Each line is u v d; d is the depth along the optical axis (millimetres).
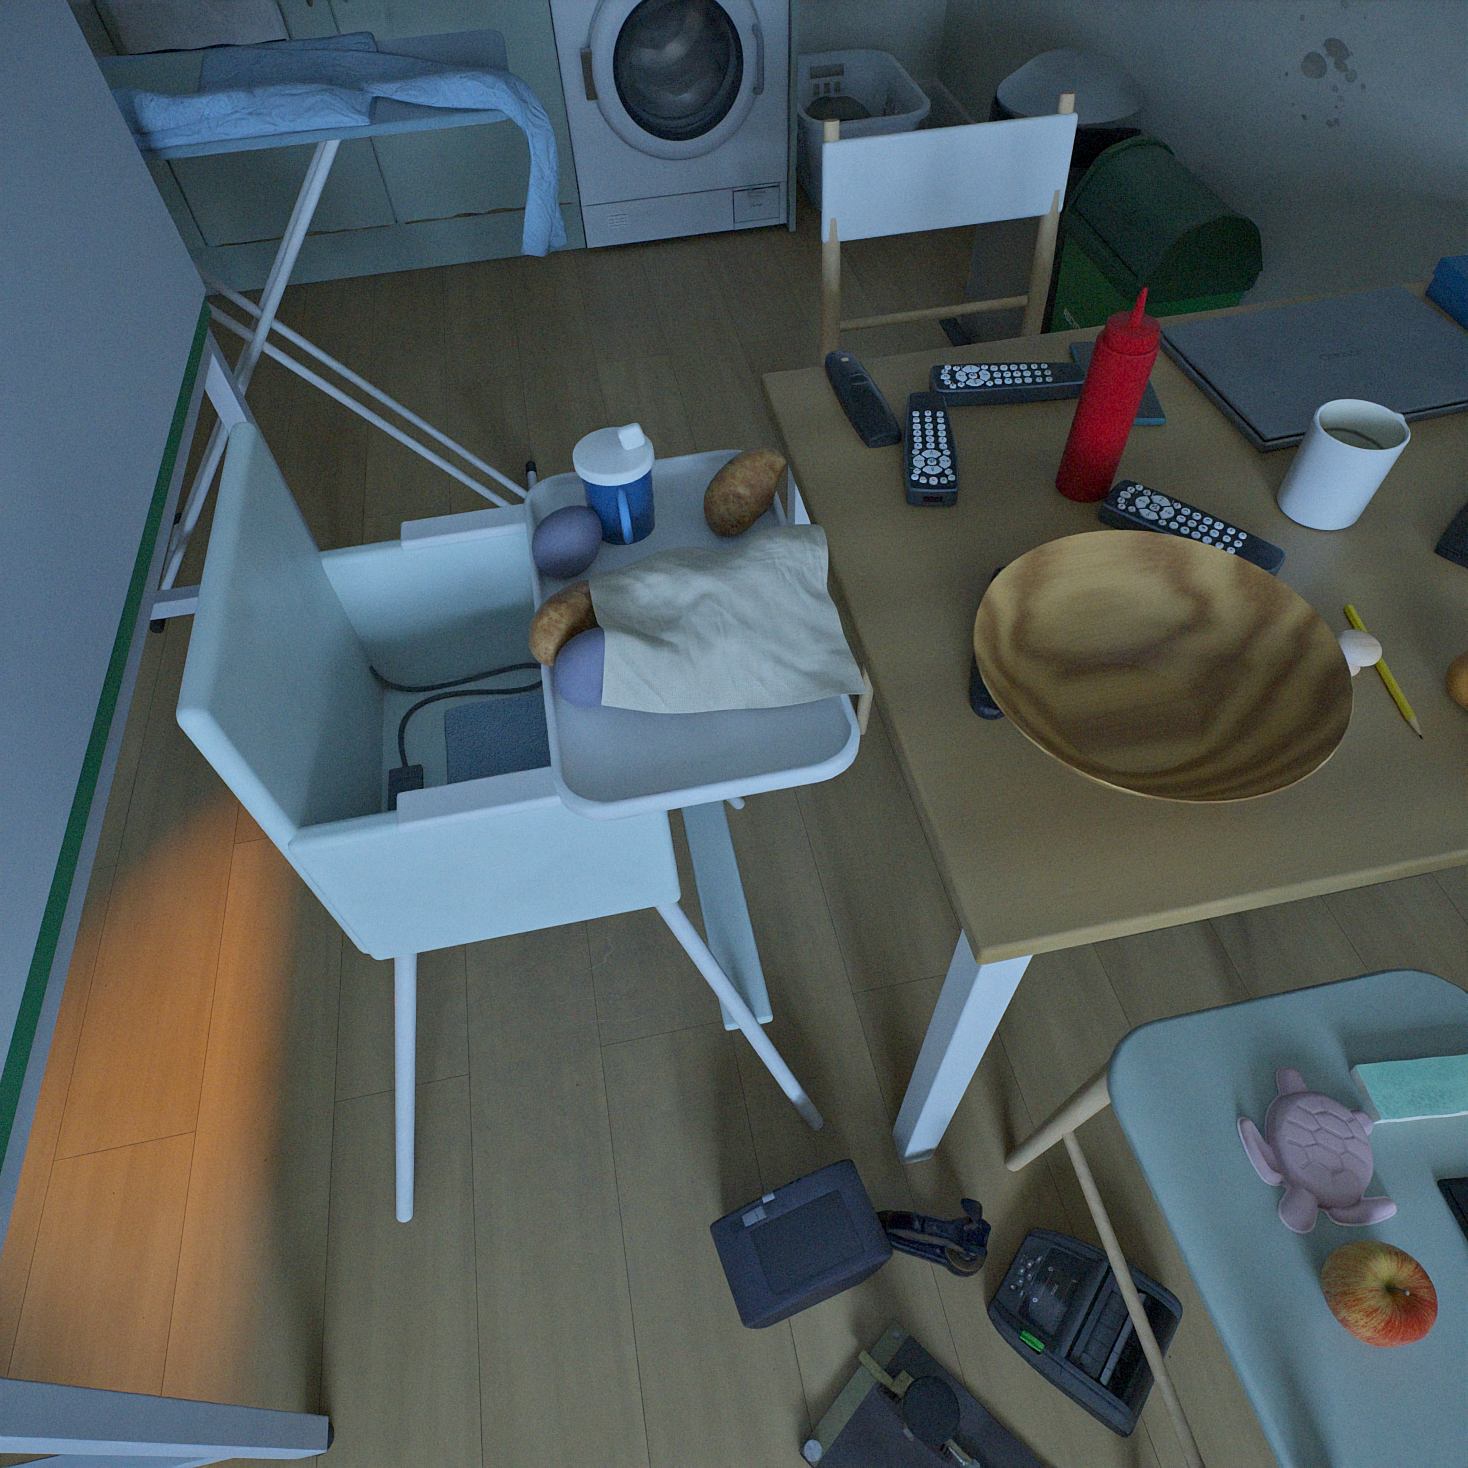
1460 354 1076
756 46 2456
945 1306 1200
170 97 1275
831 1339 1183
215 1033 1438
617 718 814
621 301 2659
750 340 2523
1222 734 781
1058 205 1439
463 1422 1143
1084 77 1945
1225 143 1890
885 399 1096
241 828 1655
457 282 2746
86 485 935
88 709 871
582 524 883
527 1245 1255
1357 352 1084
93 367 989
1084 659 840
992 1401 1141
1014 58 2640
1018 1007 1427
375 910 850
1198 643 824
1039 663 823
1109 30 2195
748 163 2713
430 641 1065
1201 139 1956
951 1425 987
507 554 992
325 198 2551
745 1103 1355
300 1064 1406
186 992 1478
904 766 807
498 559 995
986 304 1537
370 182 2543
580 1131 1338
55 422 901
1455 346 1086
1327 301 1149
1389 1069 899
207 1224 1280
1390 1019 944
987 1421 1122
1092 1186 1068
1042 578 824
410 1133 1155
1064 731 799
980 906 712
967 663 855
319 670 890
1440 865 736
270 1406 1158
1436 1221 837
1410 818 747
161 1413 820
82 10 2161
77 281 988
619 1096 1366
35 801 773
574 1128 1341
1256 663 792
